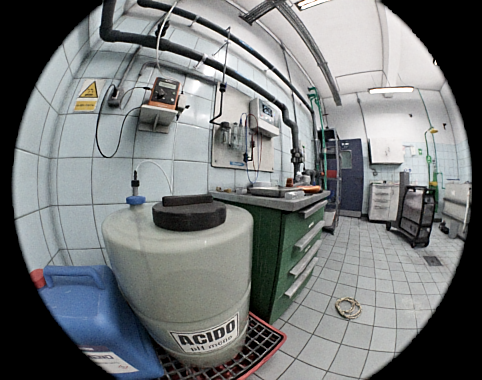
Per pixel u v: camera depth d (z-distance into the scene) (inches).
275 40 51.72
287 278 19.07
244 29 33.95
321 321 18.51
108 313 3.65
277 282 16.70
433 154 31.71
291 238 18.07
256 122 34.47
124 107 15.00
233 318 8.08
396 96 56.20
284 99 53.11
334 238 67.90
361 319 13.50
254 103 34.66
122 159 16.63
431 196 22.24
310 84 93.48
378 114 79.57
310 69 83.14
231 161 32.59
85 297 3.17
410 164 59.49
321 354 9.10
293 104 60.00
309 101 82.90
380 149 78.66
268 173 44.16
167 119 18.92
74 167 10.09
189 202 9.80
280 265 16.57
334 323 16.36
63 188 8.50
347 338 10.30
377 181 89.60
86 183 12.01
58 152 7.17
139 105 17.28
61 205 8.05
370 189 93.18
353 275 32.19
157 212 7.31
